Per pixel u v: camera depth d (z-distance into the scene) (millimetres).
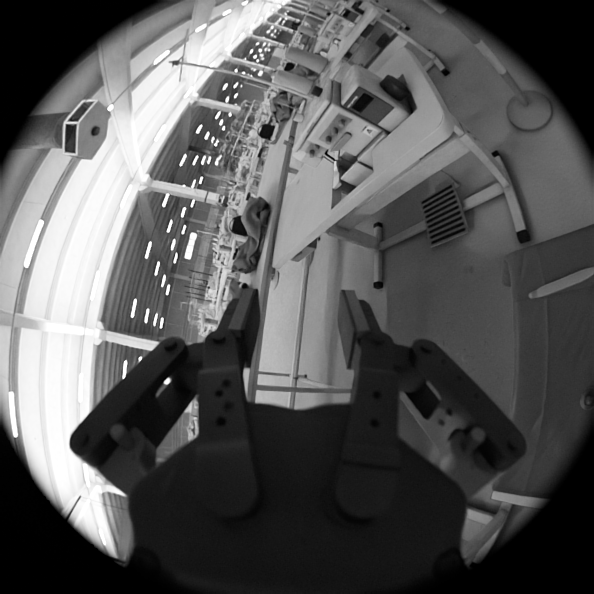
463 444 51
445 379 68
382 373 66
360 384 63
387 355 79
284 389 1372
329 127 612
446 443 63
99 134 2482
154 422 66
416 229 1351
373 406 56
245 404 64
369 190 658
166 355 77
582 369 150
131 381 64
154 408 66
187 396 84
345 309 112
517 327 268
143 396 61
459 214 1037
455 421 60
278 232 1456
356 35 977
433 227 1202
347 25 980
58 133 1826
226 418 52
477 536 358
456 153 780
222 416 53
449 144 748
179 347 81
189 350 87
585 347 153
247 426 52
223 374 65
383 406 56
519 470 183
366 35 976
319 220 905
